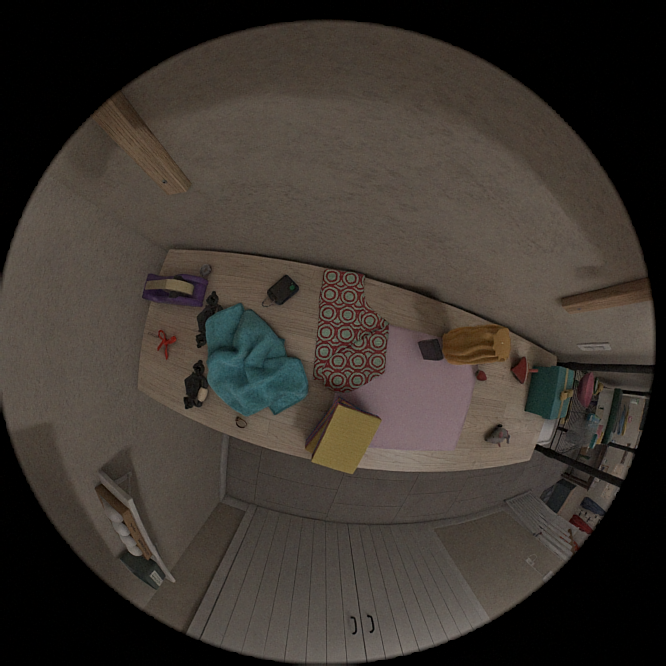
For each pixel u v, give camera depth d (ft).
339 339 1.148
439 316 1.170
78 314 0.618
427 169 0.352
